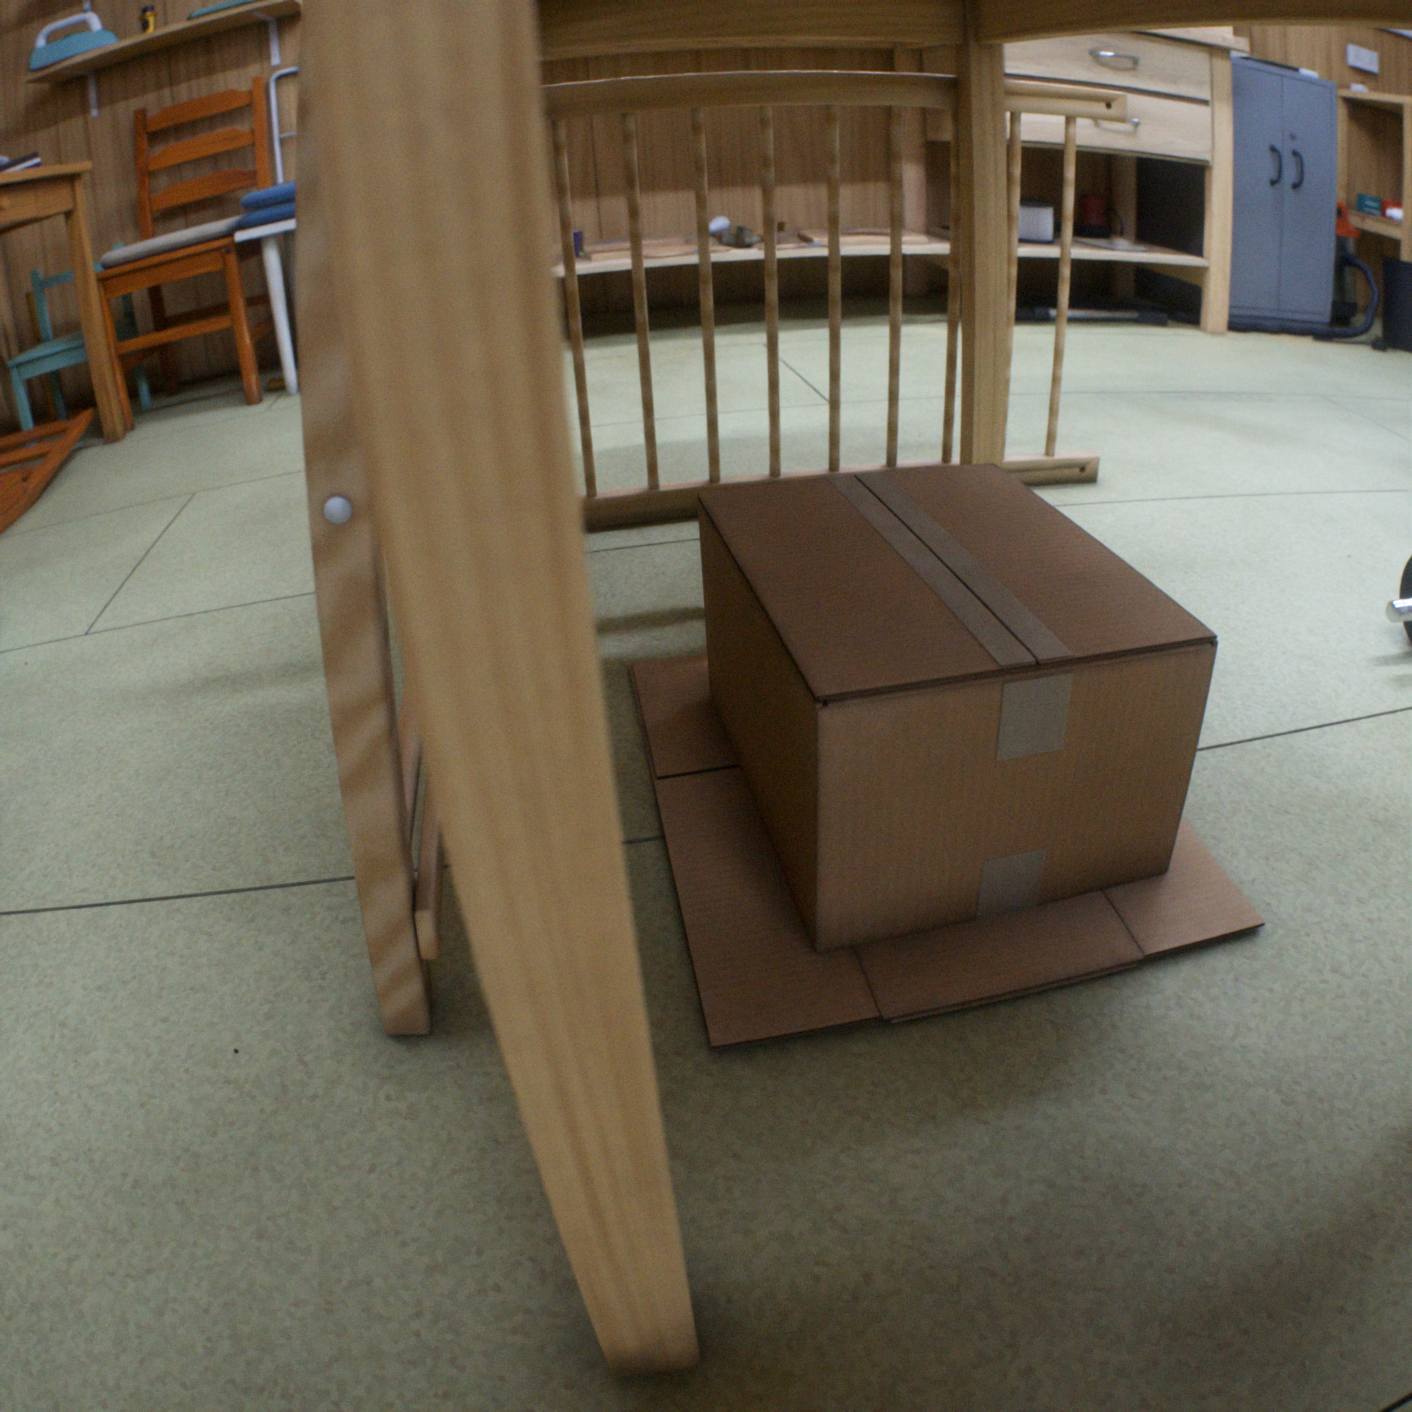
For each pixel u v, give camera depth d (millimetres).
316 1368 447
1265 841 762
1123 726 643
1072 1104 576
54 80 2116
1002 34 964
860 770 618
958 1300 473
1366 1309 411
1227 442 1665
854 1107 594
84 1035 652
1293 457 1602
